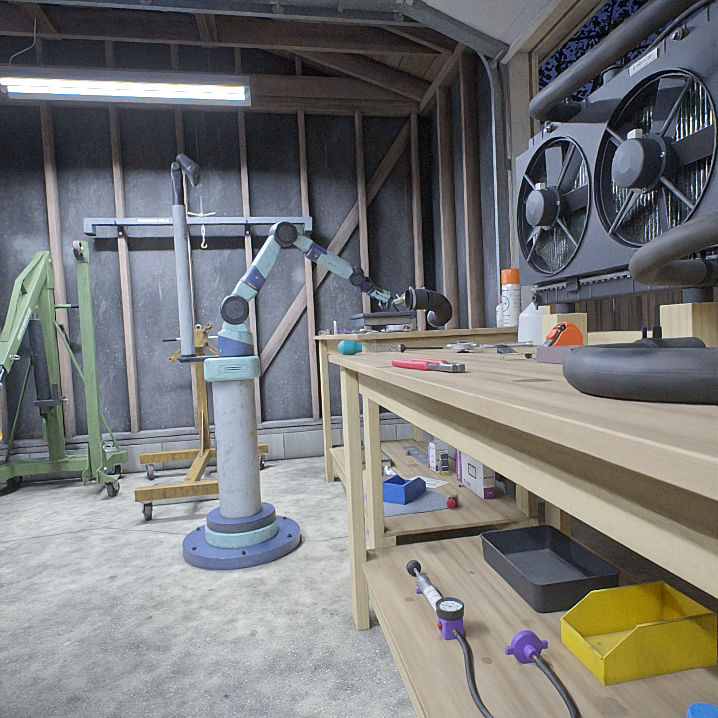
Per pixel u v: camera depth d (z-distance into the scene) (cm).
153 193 352.5
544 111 103.5
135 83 270.0
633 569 181.5
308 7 226.7
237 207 363.0
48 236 342.0
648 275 74.7
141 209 351.6
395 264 385.3
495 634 112.8
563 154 124.3
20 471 313.4
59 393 319.6
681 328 87.8
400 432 382.2
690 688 93.6
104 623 162.4
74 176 343.3
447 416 76.5
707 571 31.8
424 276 389.9
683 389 36.5
